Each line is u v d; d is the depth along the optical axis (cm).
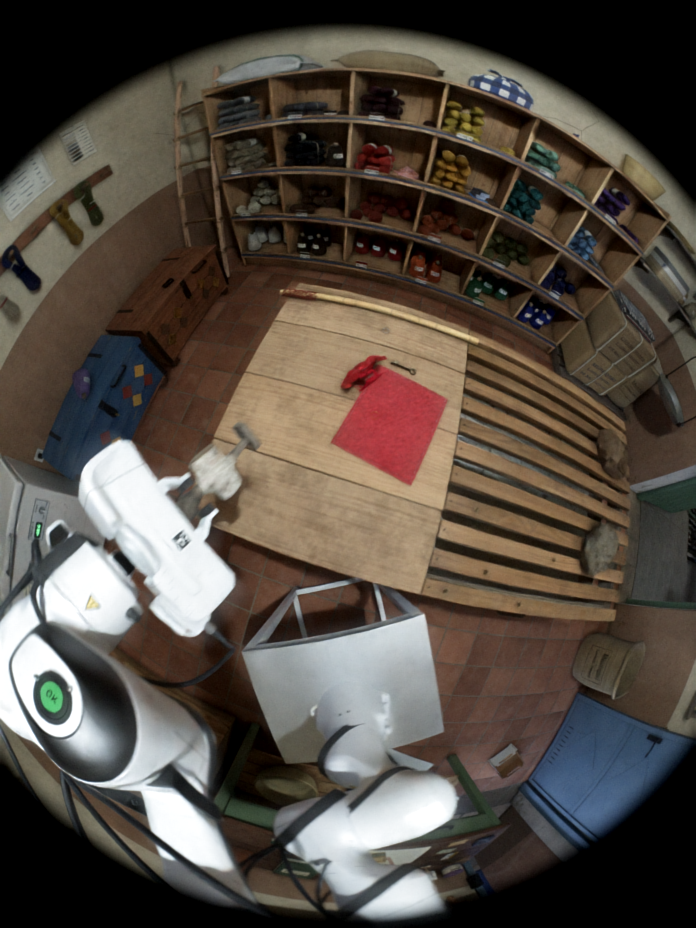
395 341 72.5
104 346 114.4
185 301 140.8
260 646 52.0
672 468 97.5
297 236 166.8
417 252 159.4
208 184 122.4
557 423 68.6
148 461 146.0
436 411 67.0
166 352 145.7
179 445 148.9
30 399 84.0
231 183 110.3
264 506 60.6
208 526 27.5
